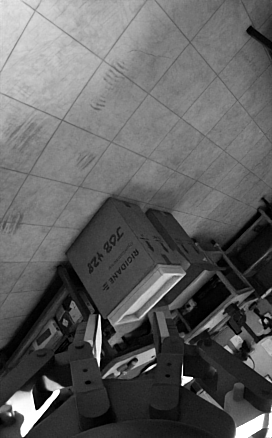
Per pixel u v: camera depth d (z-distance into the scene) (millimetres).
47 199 1515
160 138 1717
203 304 4445
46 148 1286
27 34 904
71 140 1341
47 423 109
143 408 123
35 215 1542
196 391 4502
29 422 131
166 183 2107
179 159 1987
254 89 1884
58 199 1567
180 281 2436
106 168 1628
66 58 1044
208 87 1628
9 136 1130
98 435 78
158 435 80
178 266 1911
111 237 1807
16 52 924
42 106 1128
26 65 975
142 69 1286
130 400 127
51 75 1058
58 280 2145
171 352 163
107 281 1813
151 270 1715
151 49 1234
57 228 1732
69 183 1534
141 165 1795
